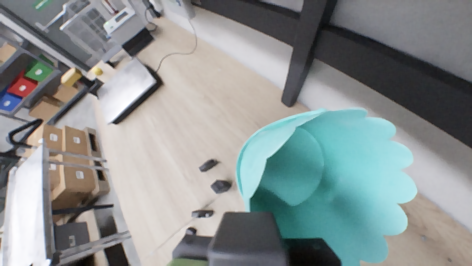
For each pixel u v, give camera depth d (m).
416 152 0.251
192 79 0.608
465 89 0.131
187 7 0.436
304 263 0.061
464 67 0.138
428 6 0.132
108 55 0.802
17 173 0.710
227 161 0.435
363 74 0.211
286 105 0.451
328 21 0.213
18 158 0.710
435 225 0.258
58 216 1.369
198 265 0.062
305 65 0.284
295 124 0.126
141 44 0.813
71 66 2.319
